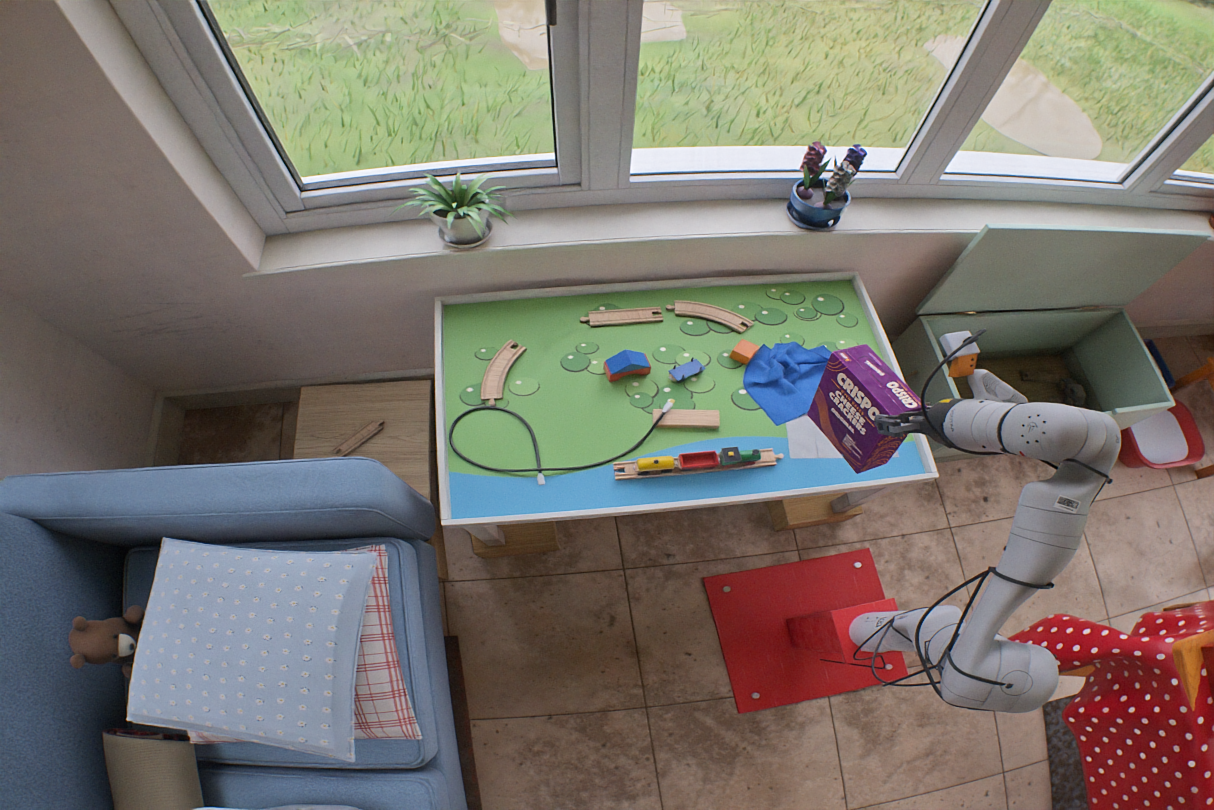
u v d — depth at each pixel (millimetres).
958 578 1652
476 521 1142
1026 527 556
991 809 1306
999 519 1738
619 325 1372
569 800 1363
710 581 1647
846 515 1611
